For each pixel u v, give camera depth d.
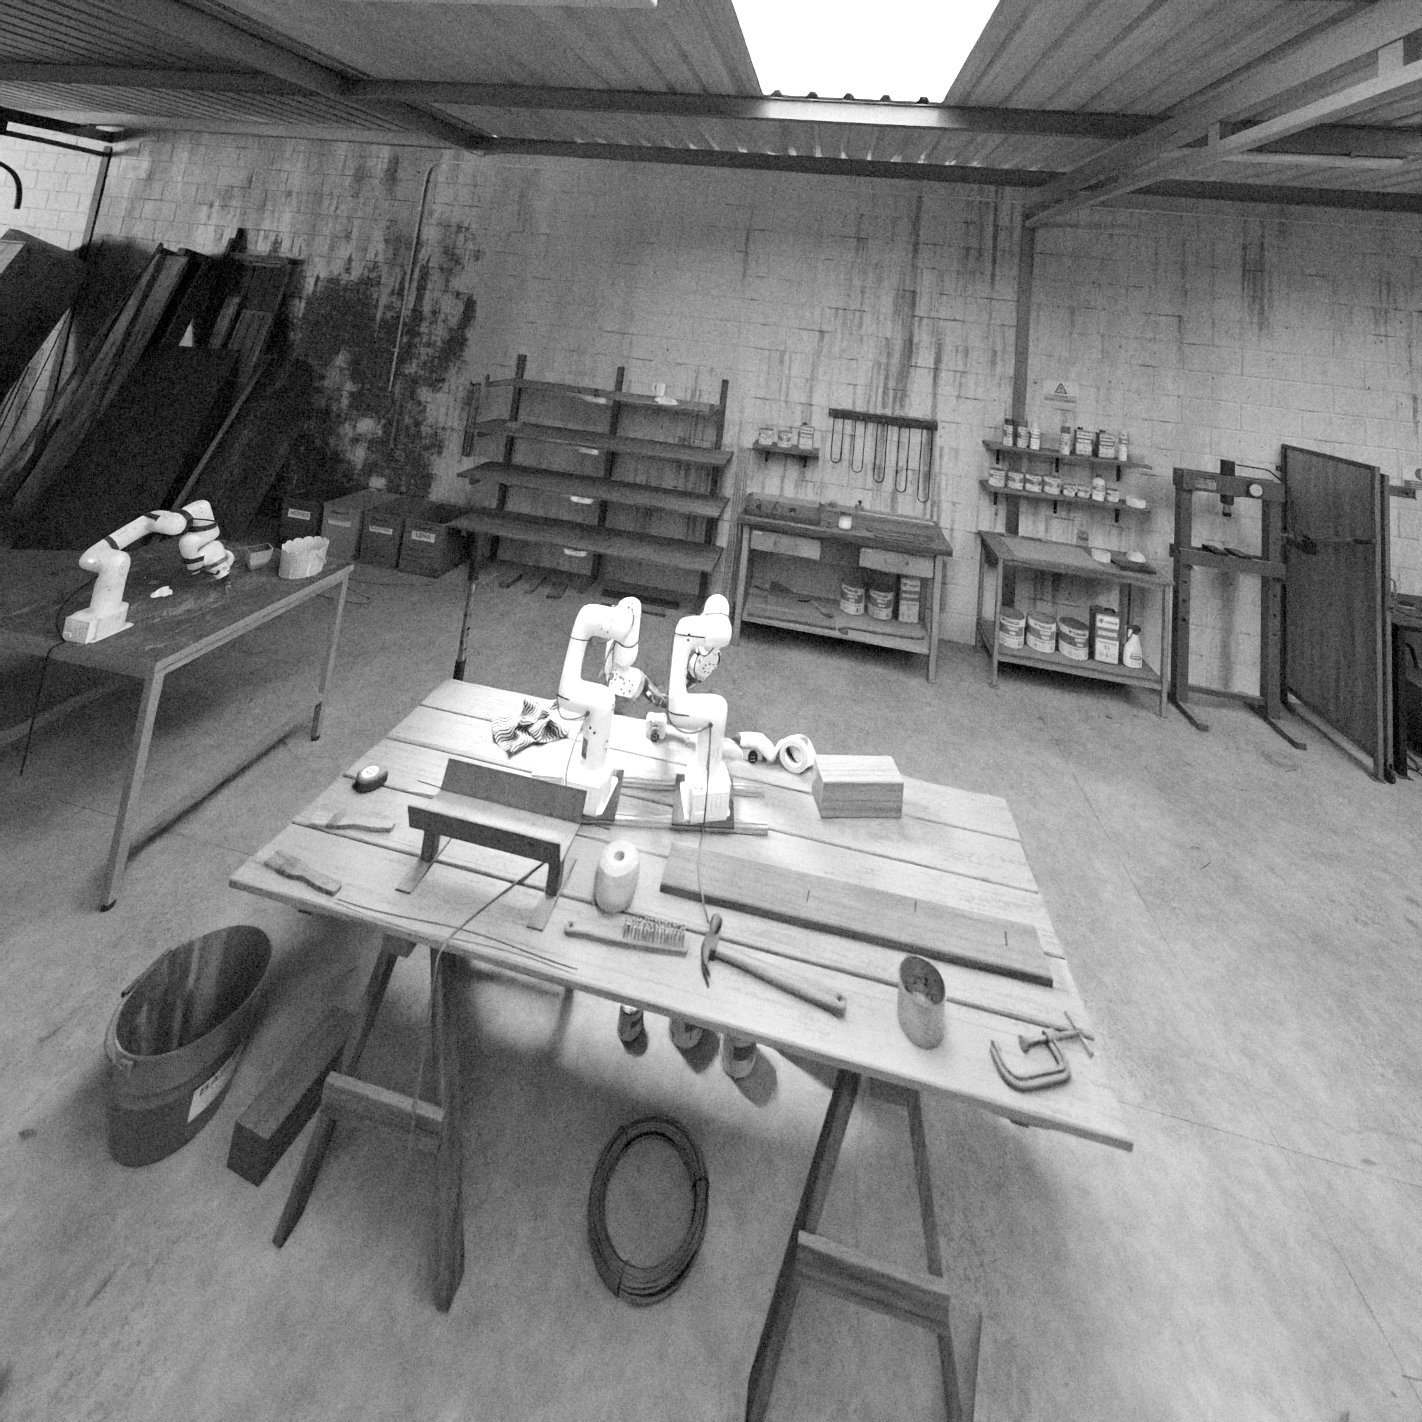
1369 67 2.313
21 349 5.177
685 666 1.719
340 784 1.630
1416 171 3.535
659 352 4.826
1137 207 4.448
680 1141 1.504
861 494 4.470
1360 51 1.667
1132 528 4.188
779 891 1.433
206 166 5.682
